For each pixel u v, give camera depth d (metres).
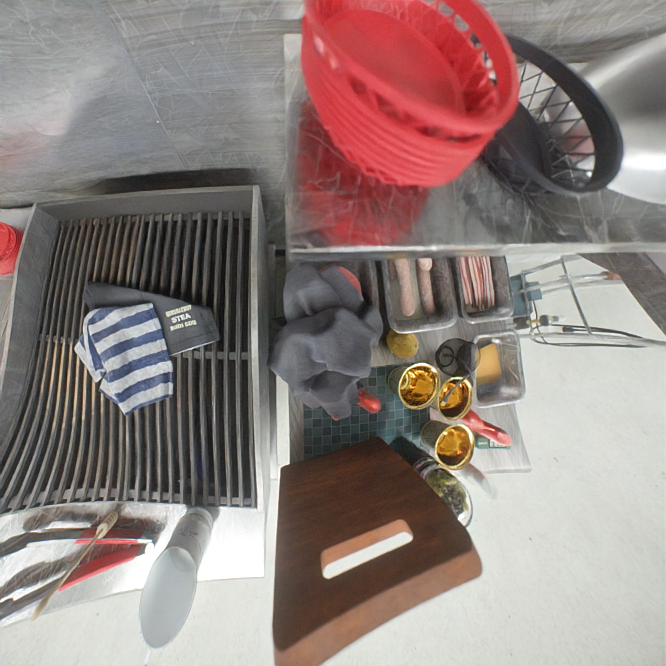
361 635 0.196
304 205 0.219
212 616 0.993
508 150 0.195
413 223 0.214
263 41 0.341
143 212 0.637
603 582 1.061
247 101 0.455
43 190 0.660
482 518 1.098
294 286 0.564
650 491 1.164
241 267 0.600
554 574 1.056
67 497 0.434
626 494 1.154
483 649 0.987
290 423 0.539
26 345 0.515
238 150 0.587
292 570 0.238
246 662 0.962
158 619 0.327
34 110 0.398
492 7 0.270
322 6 0.216
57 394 0.506
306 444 0.521
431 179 0.167
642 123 0.211
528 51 0.246
